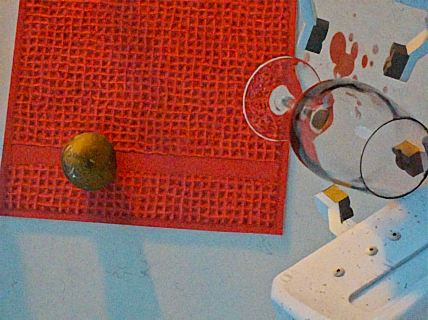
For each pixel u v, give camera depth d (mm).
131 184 725
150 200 723
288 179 727
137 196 723
